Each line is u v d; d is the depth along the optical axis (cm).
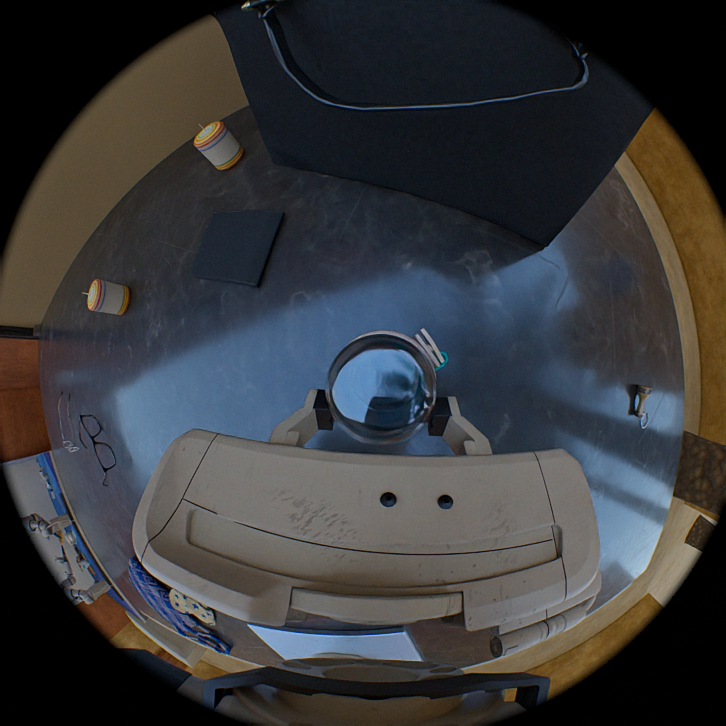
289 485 8.4
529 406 23.4
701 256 60.1
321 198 25.2
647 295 21.3
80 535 58.8
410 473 9.1
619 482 22.0
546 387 23.4
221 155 23.2
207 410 26.6
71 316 31.5
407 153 17.9
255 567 5.9
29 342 51.8
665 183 66.1
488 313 23.8
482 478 8.8
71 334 31.4
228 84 19.7
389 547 7.0
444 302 24.2
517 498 7.9
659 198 83.7
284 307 25.6
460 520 7.5
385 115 14.1
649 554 19.4
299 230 25.4
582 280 22.8
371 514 7.7
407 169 20.2
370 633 24.4
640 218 20.8
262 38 6.1
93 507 32.2
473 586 5.4
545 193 15.6
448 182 20.0
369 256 24.8
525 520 7.1
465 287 24.0
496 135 12.4
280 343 25.7
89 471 31.3
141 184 29.2
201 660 149.3
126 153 20.4
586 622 95.2
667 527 87.6
